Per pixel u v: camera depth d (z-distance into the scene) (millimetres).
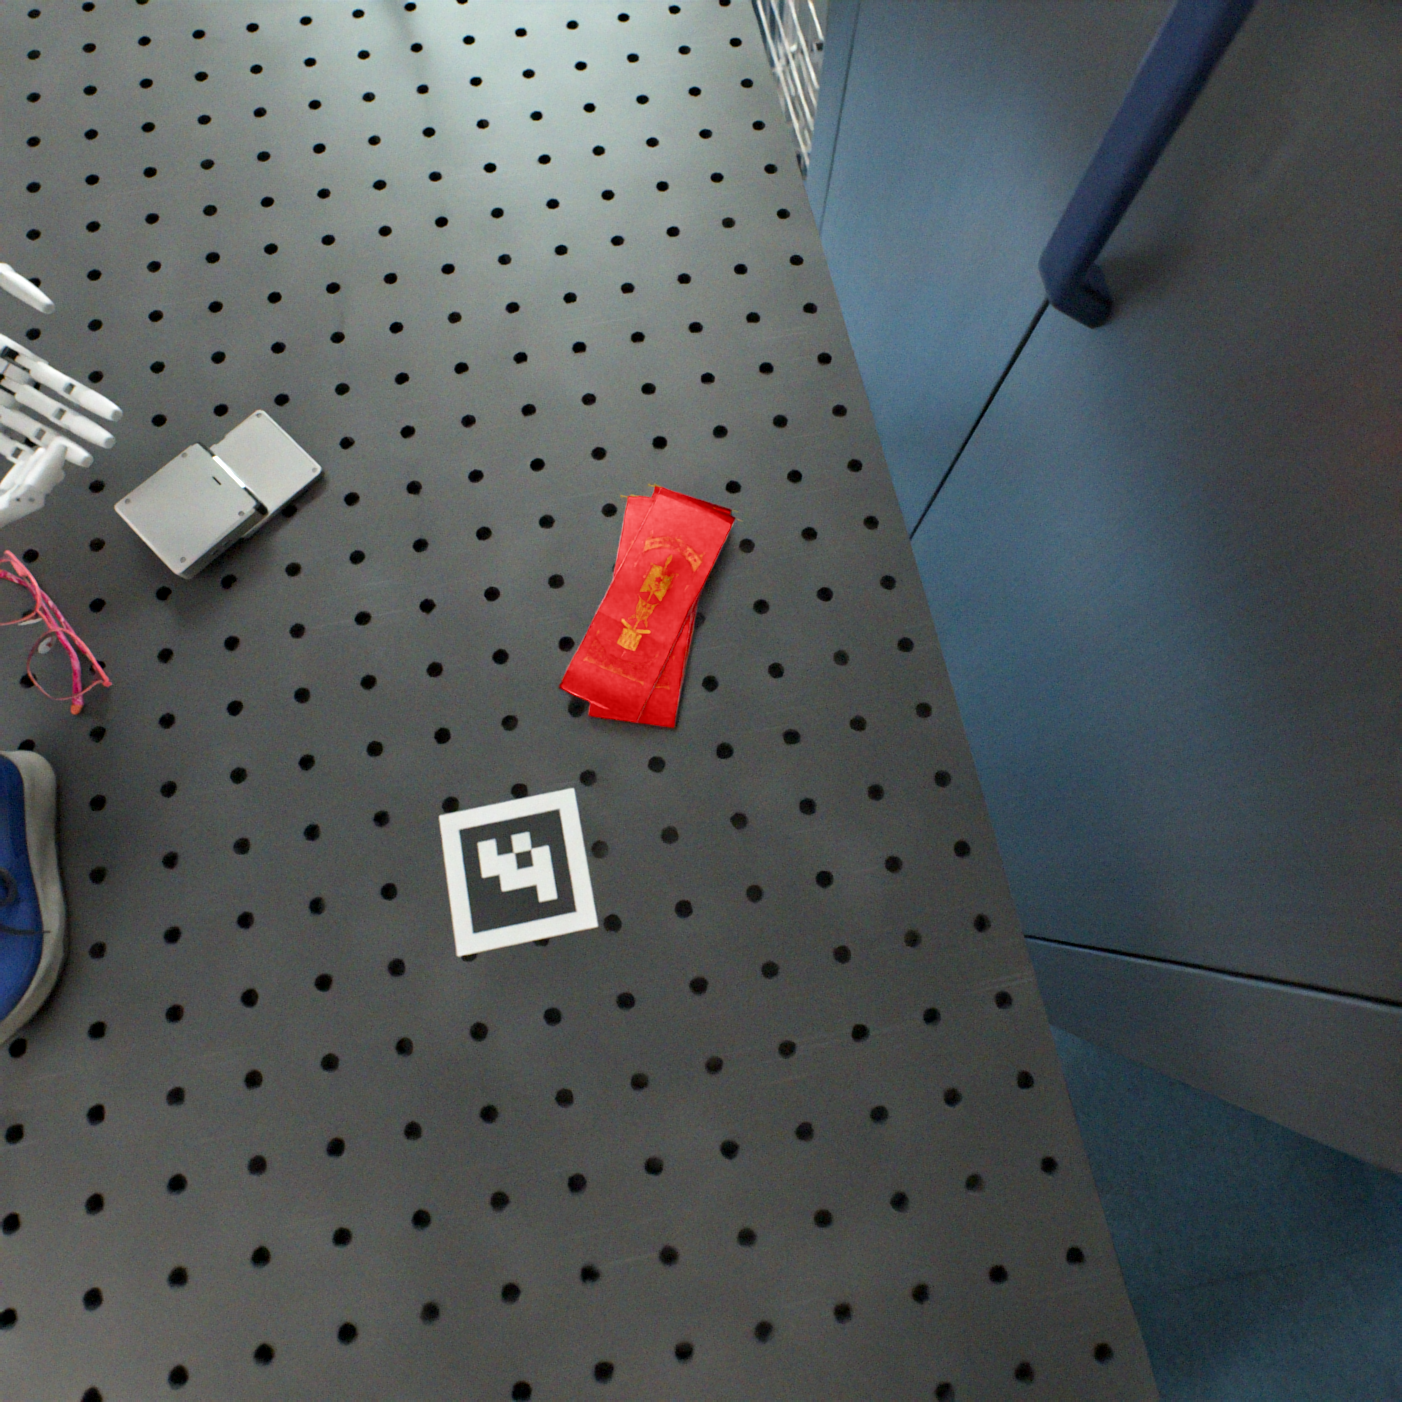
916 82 715
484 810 533
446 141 684
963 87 633
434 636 566
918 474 897
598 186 672
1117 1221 1125
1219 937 511
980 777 885
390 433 609
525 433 609
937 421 813
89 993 502
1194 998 550
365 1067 491
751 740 547
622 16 726
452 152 680
